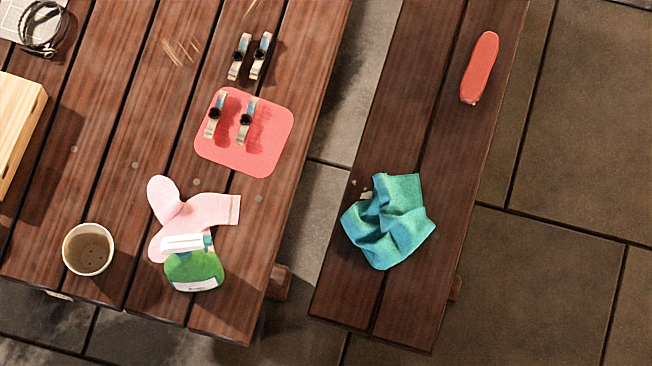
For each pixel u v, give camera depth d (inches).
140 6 140.17
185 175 134.74
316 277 162.09
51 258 132.21
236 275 131.72
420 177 147.36
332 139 167.27
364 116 168.17
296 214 164.41
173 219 132.96
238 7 140.15
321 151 166.81
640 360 159.15
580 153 166.76
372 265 144.37
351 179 147.33
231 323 130.31
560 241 163.40
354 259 144.67
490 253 162.96
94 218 133.41
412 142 148.59
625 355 159.33
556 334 160.05
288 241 163.41
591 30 171.62
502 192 165.28
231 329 130.14
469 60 151.43
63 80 137.80
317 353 159.36
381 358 159.21
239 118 136.47
